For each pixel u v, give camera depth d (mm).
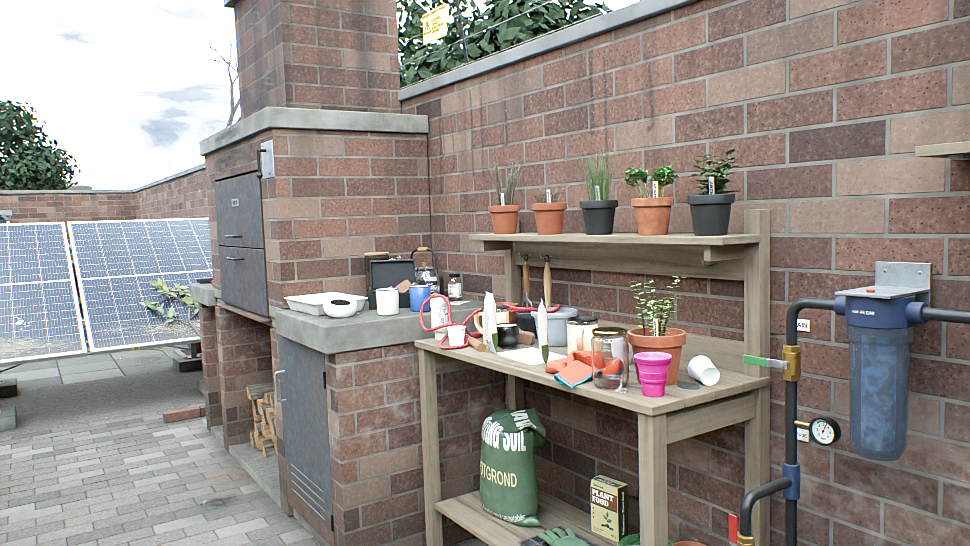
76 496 3265
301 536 2771
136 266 5408
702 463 1964
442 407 2600
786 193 1687
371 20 3201
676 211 1974
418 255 3127
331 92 3114
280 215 2776
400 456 2513
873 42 1491
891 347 1399
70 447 4002
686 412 1605
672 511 2072
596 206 1998
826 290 1621
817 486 1677
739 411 1708
